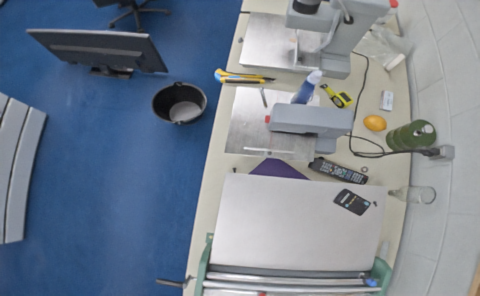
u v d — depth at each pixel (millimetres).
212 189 997
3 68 2061
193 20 2160
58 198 1800
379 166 1022
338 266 823
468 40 708
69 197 1805
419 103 1044
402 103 1087
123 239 1746
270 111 981
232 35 2122
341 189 885
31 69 2051
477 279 493
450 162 800
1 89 2007
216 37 2116
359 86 1100
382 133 1054
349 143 1035
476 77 689
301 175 992
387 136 1037
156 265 1708
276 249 837
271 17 1066
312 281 744
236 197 876
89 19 2177
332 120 823
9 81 2026
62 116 1947
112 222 1772
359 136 1049
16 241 1703
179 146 1904
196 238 954
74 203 1796
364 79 1103
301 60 1016
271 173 993
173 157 1886
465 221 656
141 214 1791
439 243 741
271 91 999
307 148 952
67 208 1785
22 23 2195
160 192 1829
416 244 866
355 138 1047
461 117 767
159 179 1850
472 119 711
